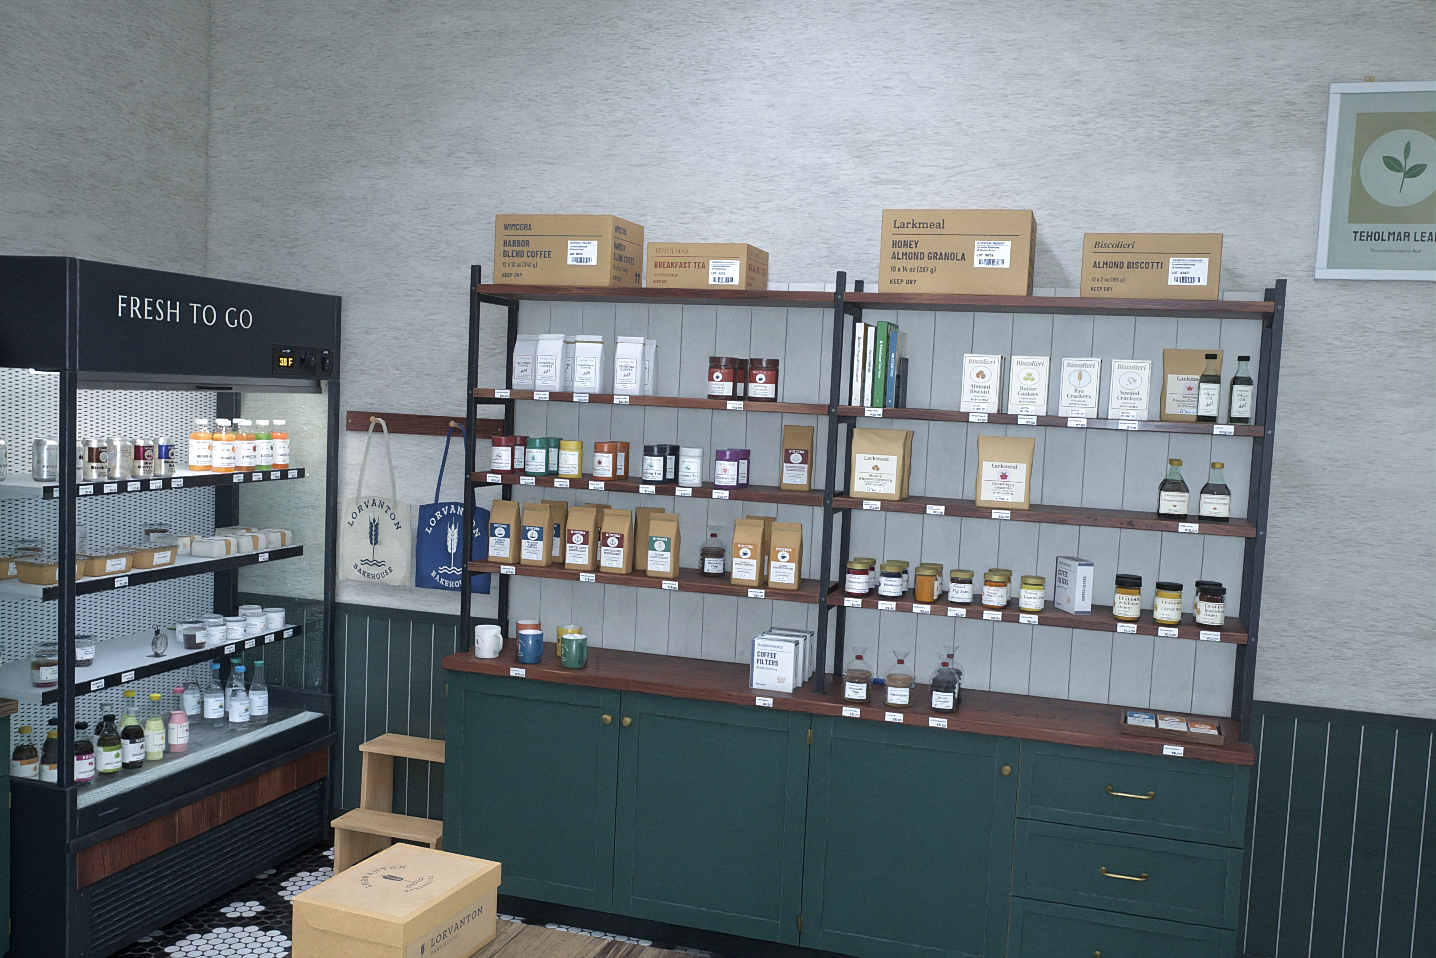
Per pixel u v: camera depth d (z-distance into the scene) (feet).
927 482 13.122
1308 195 11.947
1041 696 12.918
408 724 15.134
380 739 14.866
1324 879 12.263
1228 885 11.342
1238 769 11.257
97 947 11.950
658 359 13.899
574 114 14.052
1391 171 11.695
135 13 14.217
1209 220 12.213
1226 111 12.110
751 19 13.403
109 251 14.092
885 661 13.367
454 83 14.455
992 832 11.930
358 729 15.341
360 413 15.007
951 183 12.903
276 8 15.073
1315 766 12.225
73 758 11.536
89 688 12.156
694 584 12.890
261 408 15.478
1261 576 11.340
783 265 13.466
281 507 15.482
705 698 12.617
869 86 13.084
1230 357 12.197
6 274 11.296
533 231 13.223
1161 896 11.539
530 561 13.539
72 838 11.537
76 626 13.604
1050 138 12.594
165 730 14.244
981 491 12.068
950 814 12.059
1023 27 12.604
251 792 13.952
